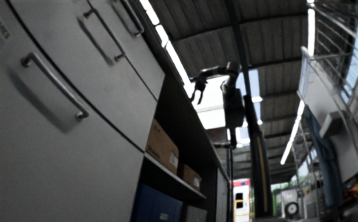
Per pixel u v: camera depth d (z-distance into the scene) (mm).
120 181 360
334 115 816
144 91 544
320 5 1771
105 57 384
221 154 2723
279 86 3676
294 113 4359
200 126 1054
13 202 118
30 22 176
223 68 1010
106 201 301
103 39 381
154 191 549
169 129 1125
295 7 2050
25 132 174
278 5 2173
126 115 435
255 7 2348
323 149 1046
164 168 758
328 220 1081
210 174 1476
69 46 275
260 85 3775
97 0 356
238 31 2466
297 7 2056
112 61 410
